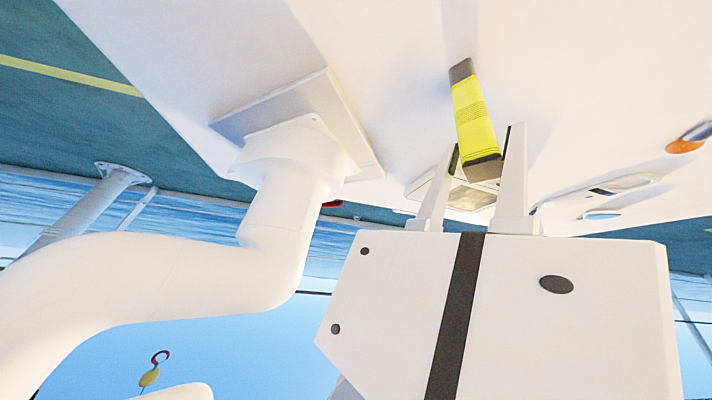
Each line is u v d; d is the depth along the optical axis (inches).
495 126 8.57
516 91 7.01
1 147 49.78
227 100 8.53
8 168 59.30
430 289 2.67
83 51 24.36
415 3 5.06
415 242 3.23
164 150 44.28
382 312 3.04
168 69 7.40
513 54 5.94
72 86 29.61
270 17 5.61
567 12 4.97
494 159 3.99
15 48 24.77
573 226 19.26
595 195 12.75
